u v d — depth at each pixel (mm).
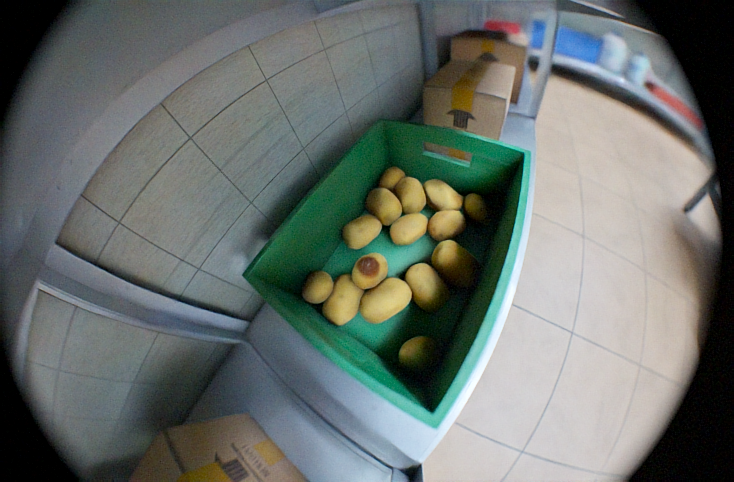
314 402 283
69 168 76
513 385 280
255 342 372
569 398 207
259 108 261
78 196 93
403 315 318
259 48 208
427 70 606
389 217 389
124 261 171
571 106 652
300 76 287
